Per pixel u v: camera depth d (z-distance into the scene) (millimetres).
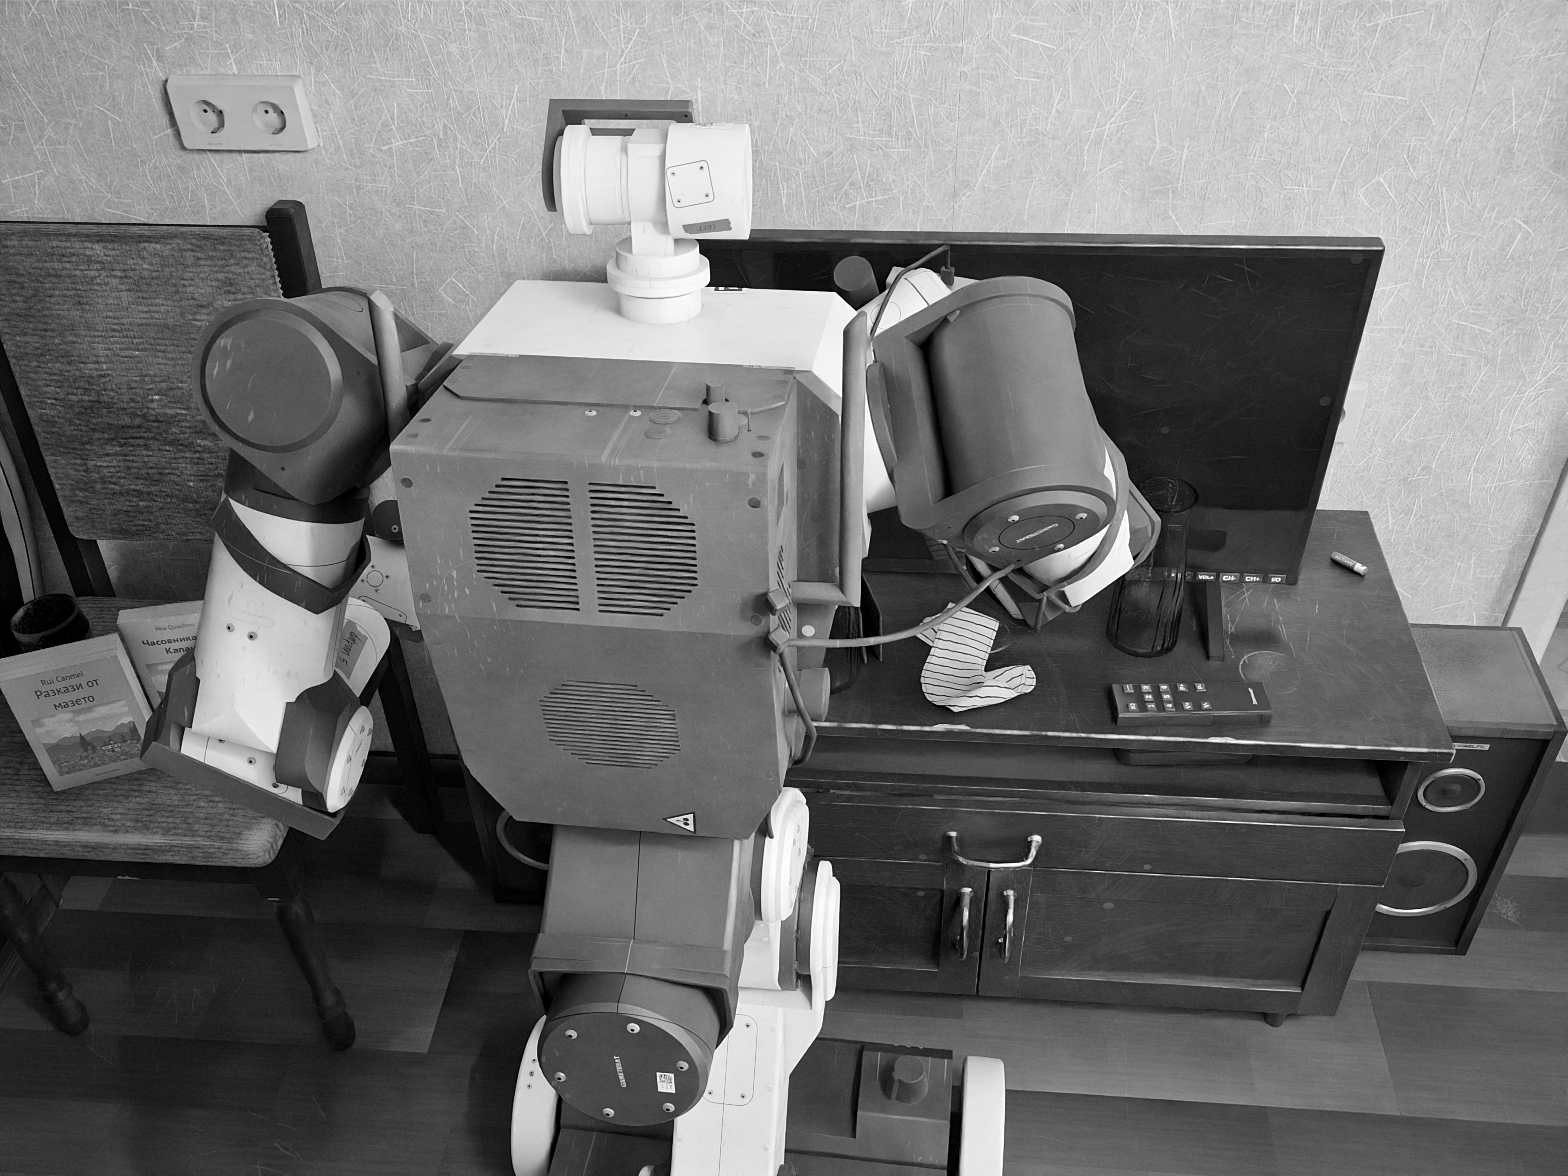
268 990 2069
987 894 1786
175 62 1615
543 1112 1719
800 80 1567
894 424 876
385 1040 2001
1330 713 1571
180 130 1644
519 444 743
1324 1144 1851
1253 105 1543
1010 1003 2019
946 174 1621
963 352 858
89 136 1682
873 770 1705
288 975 2087
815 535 866
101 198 1732
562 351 848
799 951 1380
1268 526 1612
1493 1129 1861
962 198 1638
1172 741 1550
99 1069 1980
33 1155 1888
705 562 752
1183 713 1551
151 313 1741
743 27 1535
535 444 743
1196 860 1701
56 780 1712
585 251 1722
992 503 819
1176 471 1575
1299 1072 1928
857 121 1591
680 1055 918
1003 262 1432
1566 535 1849
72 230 1694
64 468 1882
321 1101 1934
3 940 2058
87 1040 2015
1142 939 1819
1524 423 1765
